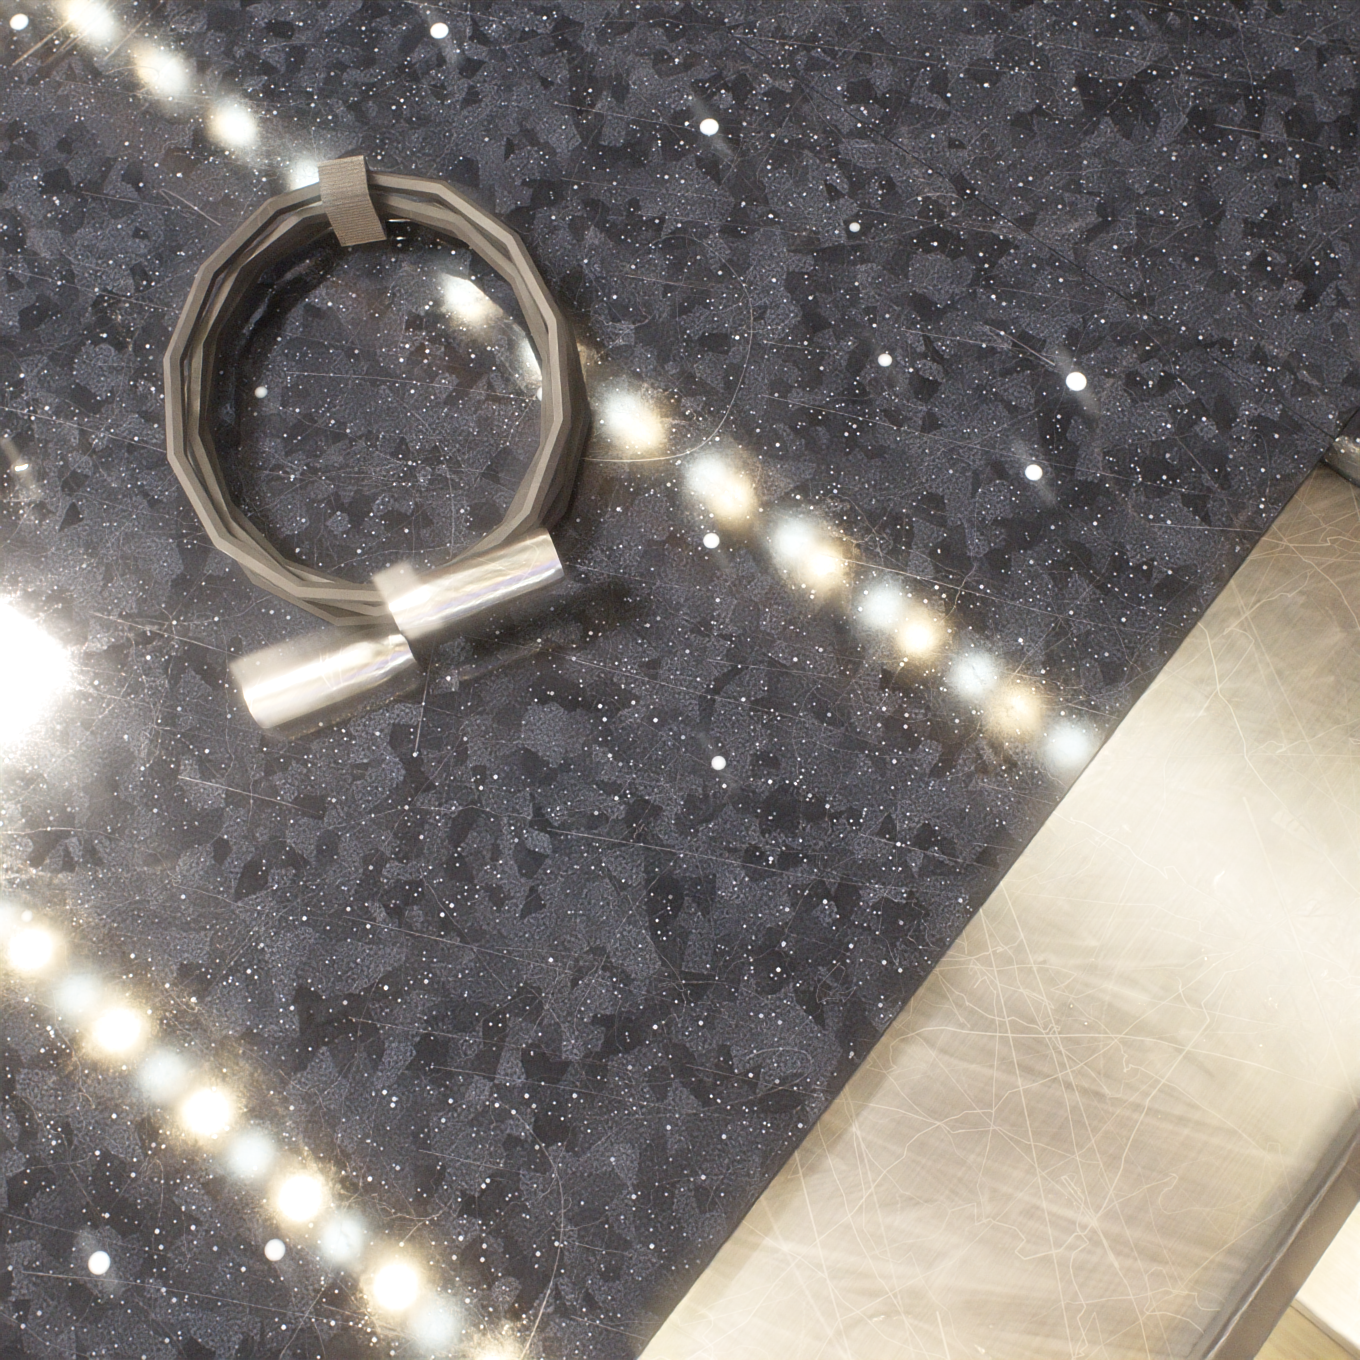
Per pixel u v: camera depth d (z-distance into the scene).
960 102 0.511
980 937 0.454
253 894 0.451
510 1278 0.420
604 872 0.449
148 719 0.466
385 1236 0.424
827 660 0.463
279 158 0.515
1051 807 0.449
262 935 0.448
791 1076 0.432
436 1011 0.440
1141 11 0.518
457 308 0.498
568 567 0.474
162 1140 0.433
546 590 0.472
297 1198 0.428
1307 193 0.498
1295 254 0.492
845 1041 0.434
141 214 0.512
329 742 0.462
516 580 0.436
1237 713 0.468
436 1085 0.435
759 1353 0.426
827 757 0.455
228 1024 0.441
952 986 0.450
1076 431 0.479
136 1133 0.434
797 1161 0.439
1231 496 0.472
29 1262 0.426
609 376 0.490
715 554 0.473
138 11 0.533
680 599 0.470
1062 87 0.511
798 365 0.489
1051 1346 0.424
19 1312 0.423
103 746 0.464
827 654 0.463
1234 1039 0.443
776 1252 0.433
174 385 0.466
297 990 0.443
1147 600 0.464
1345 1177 0.420
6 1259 0.427
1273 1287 0.414
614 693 0.463
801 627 0.466
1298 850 0.457
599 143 0.512
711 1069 0.433
